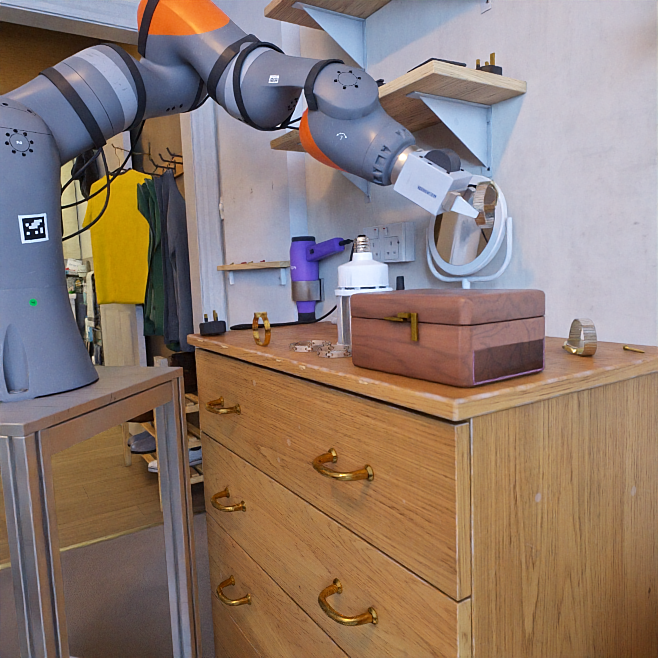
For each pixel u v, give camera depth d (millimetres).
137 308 3093
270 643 976
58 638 699
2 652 1464
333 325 1256
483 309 556
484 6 1004
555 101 904
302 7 1223
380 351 658
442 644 579
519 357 595
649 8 769
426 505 580
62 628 704
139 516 2267
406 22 1185
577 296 902
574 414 634
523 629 611
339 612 757
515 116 972
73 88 872
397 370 635
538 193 947
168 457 1001
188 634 1026
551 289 942
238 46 940
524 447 589
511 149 985
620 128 818
